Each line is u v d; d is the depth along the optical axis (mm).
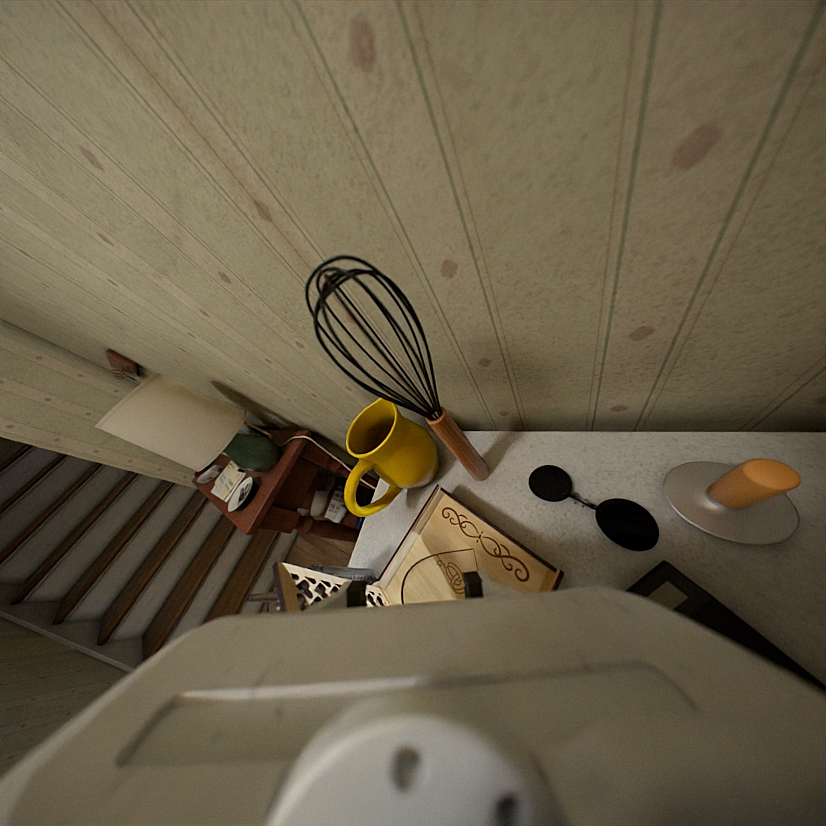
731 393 184
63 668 971
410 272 181
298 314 265
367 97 109
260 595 190
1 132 178
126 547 1358
